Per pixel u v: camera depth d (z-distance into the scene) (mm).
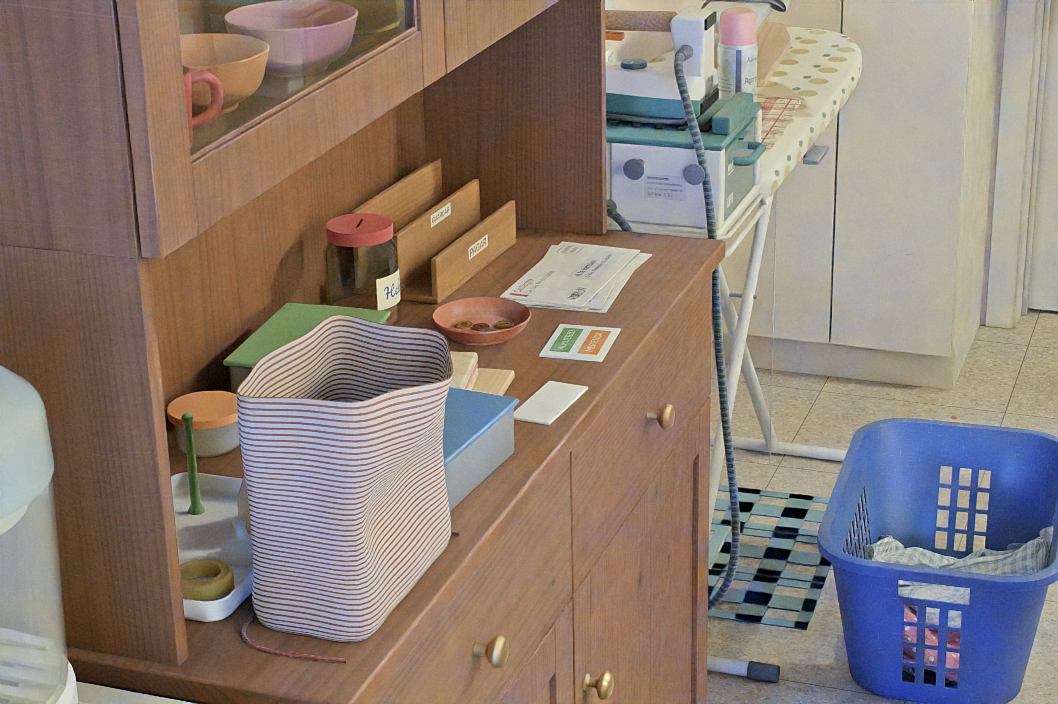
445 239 2647
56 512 1713
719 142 2746
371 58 1927
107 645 1748
